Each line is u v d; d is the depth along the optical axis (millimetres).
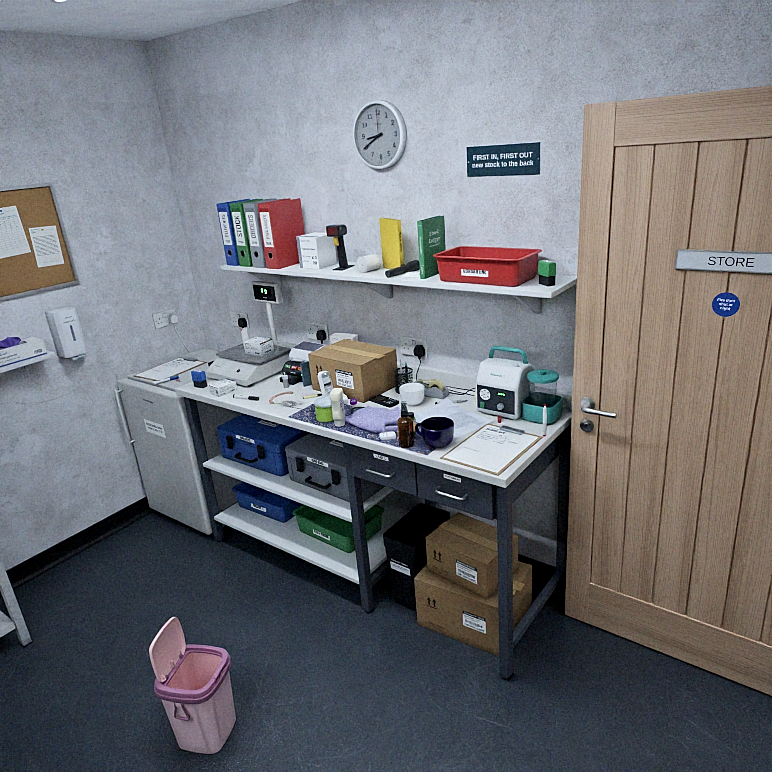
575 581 2577
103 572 3207
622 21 1932
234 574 3107
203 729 2143
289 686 2443
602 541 2440
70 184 3048
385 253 2670
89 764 2202
